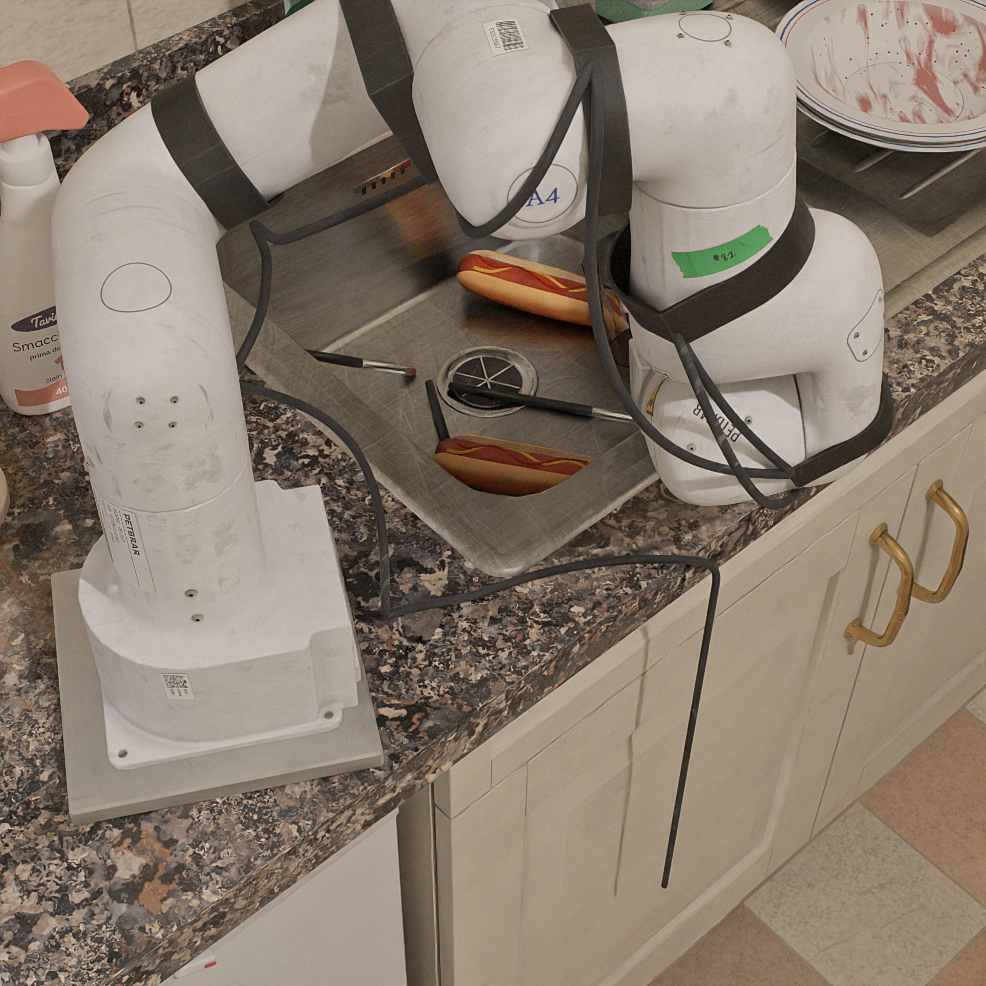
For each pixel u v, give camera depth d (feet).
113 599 2.939
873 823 6.372
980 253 4.047
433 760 3.144
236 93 2.652
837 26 4.473
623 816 4.438
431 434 4.402
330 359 4.379
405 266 4.659
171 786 2.979
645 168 2.403
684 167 2.404
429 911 4.120
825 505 4.143
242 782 2.994
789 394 2.902
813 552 4.264
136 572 2.790
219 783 2.986
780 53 2.389
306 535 3.050
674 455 2.679
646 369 3.255
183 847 2.951
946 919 6.108
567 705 3.759
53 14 4.079
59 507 3.479
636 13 4.622
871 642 4.750
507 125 2.293
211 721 2.971
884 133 4.104
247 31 4.448
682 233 2.511
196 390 2.490
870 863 6.258
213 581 2.811
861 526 4.394
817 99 4.199
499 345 4.632
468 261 4.682
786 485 2.966
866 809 6.419
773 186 2.472
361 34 2.558
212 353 2.505
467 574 3.370
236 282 4.244
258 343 3.804
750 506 3.499
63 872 2.916
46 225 3.356
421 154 2.591
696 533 3.448
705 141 2.364
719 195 2.441
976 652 6.018
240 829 2.976
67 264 2.573
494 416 4.444
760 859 5.580
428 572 3.373
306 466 3.563
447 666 3.218
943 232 4.092
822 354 2.703
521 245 4.919
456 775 3.569
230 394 2.570
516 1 2.450
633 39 2.347
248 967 3.613
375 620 3.290
